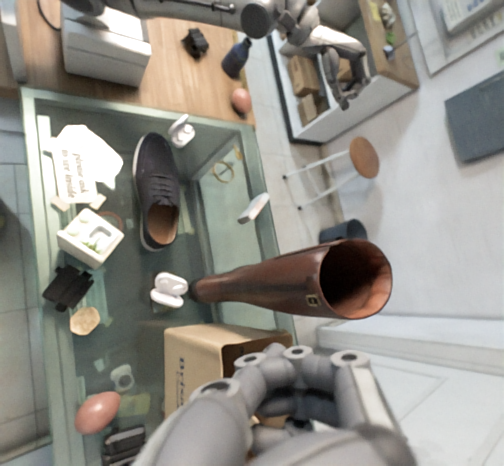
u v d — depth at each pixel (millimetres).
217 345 404
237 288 482
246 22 433
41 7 644
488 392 1125
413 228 1985
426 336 1540
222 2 431
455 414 1026
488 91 1509
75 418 476
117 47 595
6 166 1301
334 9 2062
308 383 132
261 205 760
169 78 791
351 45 487
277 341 494
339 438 73
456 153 1737
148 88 749
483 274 1677
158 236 628
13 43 502
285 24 426
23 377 1185
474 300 1725
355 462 67
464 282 1760
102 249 494
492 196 1612
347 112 2036
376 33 1653
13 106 824
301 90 2324
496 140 1499
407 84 1809
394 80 1738
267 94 2373
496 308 1640
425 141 1874
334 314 299
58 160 572
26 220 1300
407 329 1761
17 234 1272
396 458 71
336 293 436
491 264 1642
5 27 471
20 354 1195
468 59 1648
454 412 1038
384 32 1719
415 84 1826
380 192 2162
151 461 70
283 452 71
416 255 1984
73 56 597
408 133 1958
